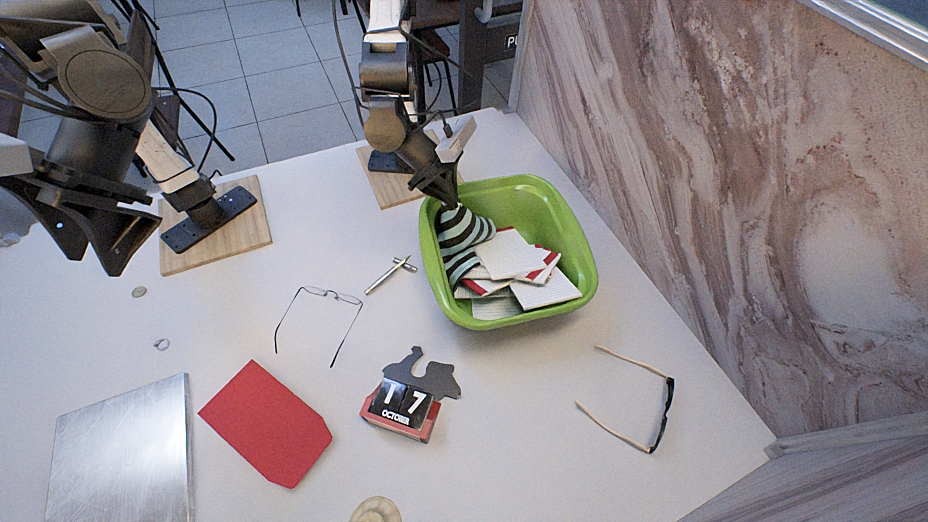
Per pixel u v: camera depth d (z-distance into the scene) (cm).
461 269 75.6
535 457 64.7
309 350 73.0
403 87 57.9
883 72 40.4
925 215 41.0
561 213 76.8
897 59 39.1
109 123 35.8
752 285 62.4
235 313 76.5
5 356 70.1
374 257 85.0
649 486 63.1
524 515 60.2
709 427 68.4
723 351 72.4
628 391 71.3
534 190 82.3
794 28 46.1
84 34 30.5
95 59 31.1
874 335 49.0
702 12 55.4
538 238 87.0
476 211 84.1
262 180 95.9
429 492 61.3
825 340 54.8
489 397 69.7
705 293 71.8
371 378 70.7
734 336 69.0
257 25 299.0
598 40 75.4
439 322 77.2
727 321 69.3
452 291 80.0
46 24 33.4
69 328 73.5
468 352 74.1
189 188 74.5
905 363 47.0
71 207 35.3
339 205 92.6
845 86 43.6
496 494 61.6
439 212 79.6
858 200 45.9
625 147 78.3
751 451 66.6
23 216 192.4
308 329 75.3
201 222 83.0
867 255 46.9
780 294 58.6
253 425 64.2
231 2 316.7
